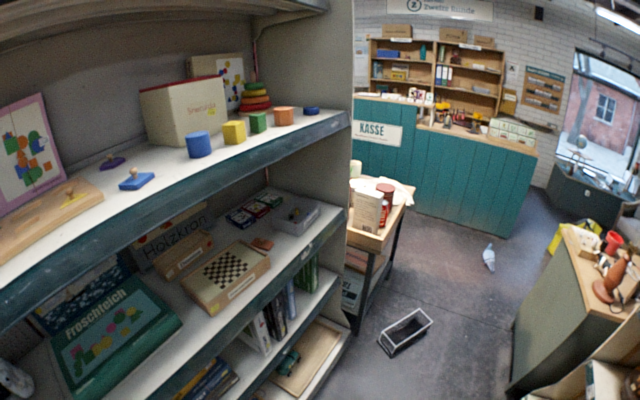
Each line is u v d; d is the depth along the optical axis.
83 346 0.370
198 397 0.573
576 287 0.672
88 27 0.351
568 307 0.684
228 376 0.670
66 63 0.348
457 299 1.572
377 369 1.225
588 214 2.168
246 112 0.711
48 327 0.392
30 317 0.375
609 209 1.907
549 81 2.255
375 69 3.514
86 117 0.437
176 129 0.466
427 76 3.342
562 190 2.347
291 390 0.994
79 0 0.216
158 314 0.468
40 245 0.212
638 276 0.513
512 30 2.253
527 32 2.127
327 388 1.154
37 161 0.334
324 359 1.105
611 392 0.331
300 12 0.639
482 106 3.066
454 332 1.353
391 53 3.276
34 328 0.401
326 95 0.756
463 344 1.268
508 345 1.180
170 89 0.423
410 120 2.146
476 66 2.706
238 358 0.773
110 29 0.400
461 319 1.426
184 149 0.475
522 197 1.805
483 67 2.649
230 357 0.775
